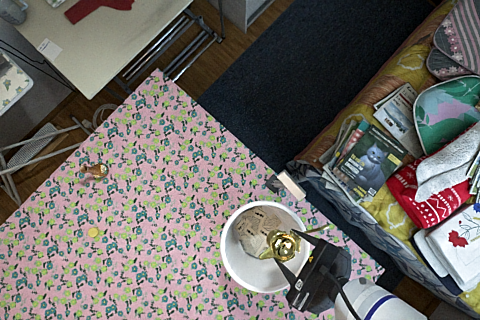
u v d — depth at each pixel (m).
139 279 1.010
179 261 1.018
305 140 1.832
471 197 1.265
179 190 1.053
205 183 1.056
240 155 1.069
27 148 1.727
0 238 1.033
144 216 1.041
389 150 1.197
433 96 1.221
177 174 1.061
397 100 1.308
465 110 1.220
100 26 1.147
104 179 1.060
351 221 1.555
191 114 1.092
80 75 1.119
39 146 1.728
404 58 1.387
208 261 1.018
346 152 1.206
